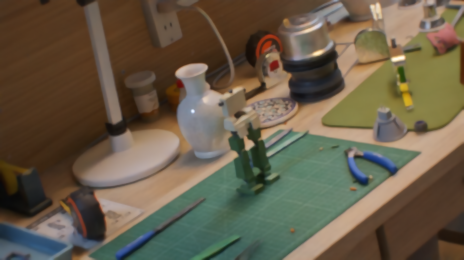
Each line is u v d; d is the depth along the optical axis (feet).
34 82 5.707
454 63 5.712
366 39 5.987
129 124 6.094
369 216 4.533
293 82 5.828
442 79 5.563
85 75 5.921
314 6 7.080
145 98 5.975
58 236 5.038
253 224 4.683
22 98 5.669
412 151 4.937
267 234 4.575
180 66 6.371
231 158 5.359
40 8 5.676
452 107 5.235
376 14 6.275
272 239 4.527
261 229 4.626
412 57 5.929
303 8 7.013
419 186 4.742
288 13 6.925
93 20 5.254
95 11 5.249
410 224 4.820
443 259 7.318
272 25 6.842
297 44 5.640
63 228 5.100
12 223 5.300
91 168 5.517
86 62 5.915
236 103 4.860
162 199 5.135
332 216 4.578
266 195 4.897
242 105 4.887
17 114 5.660
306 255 4.358
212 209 4.903
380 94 5.584
